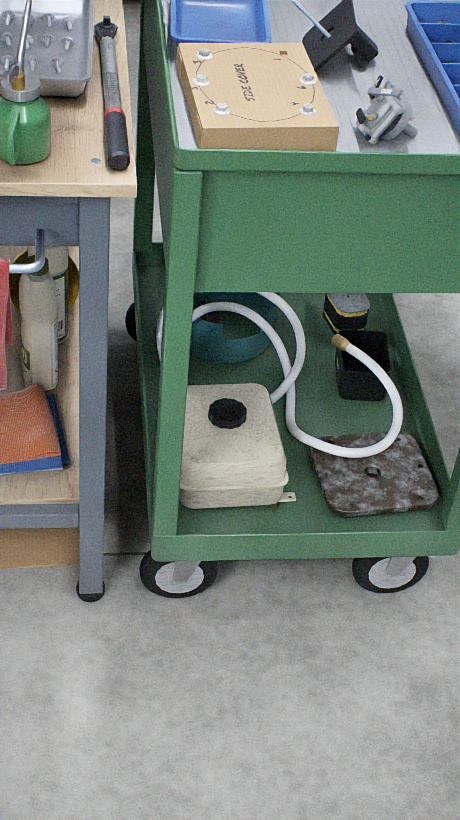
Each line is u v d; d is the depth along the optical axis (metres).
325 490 2.036
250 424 2.013
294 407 2.200
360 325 2.364
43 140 1.517
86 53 1.688
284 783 1.846
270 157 1.484
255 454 1.961
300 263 1.627
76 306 2.288
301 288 1.654
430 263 1.647
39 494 1.939
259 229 1.586
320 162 1.495
